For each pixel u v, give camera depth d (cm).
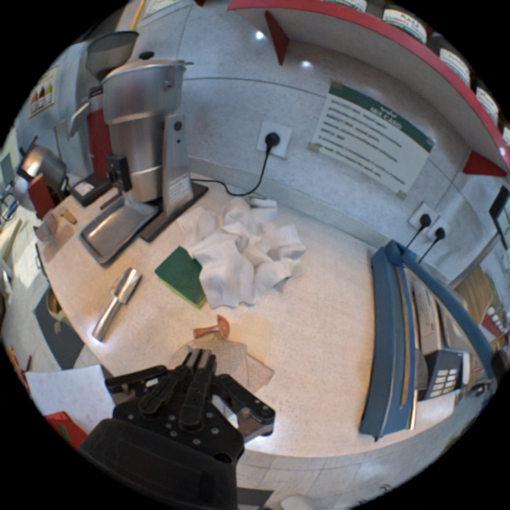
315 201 46.2
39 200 24.1
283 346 24.3
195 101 36.6
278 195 49.3
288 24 11.3
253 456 44.8
